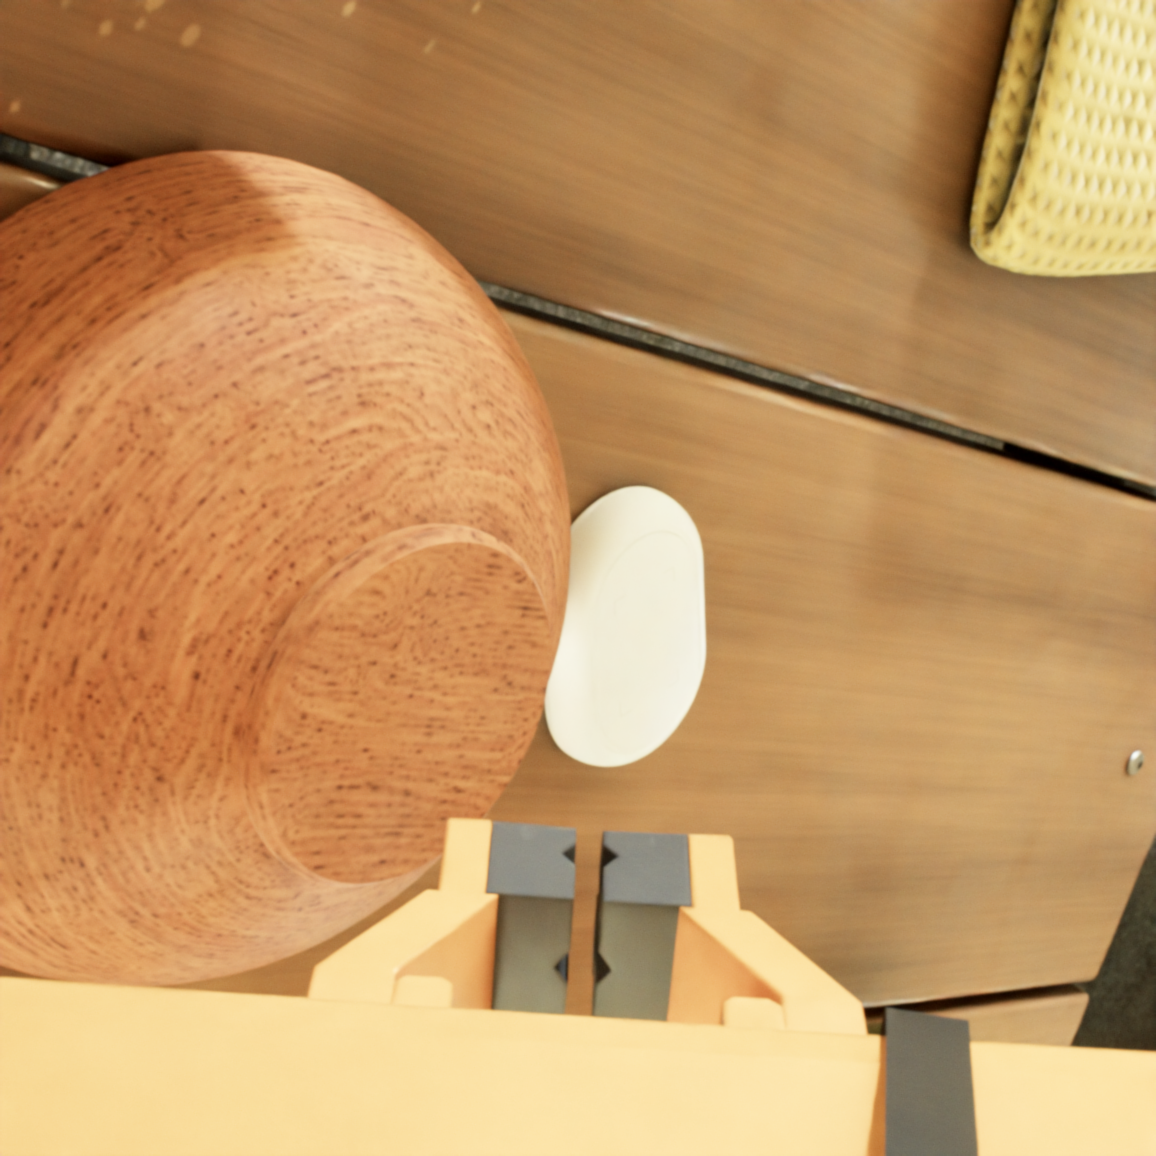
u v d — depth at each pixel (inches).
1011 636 18.83
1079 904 22.10
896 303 15.61
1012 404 17.35
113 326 9.52
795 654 16.39
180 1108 6.64
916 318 15.87
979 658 18.55
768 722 16.47
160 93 10.39
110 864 9.87
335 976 7.83
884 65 14.47
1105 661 20.41
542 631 10.68
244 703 9.63
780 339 14.75
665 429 14.22
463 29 11.64
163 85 10.38
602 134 12.73
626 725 14.52
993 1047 7.27
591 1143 6.63
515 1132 6.65
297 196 10.43
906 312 15.75
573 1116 6.74
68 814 9.67
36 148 42.89
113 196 10.01
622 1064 6.99
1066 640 19.64
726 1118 6.78
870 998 19.44
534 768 14.54
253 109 10.82
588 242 12.99
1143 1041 106.85
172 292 9.66
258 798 9.70
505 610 10.41
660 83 12.93
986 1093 6.98
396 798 10.34
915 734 18.22
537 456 11.00
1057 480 18.43
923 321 15.96
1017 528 18.19
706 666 15.58
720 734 16.04
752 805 16.74
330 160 11.31
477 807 10.83
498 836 8.92
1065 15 14.98
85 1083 6.71
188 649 9.47
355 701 9.88
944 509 17.20
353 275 10.20
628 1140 6.65
